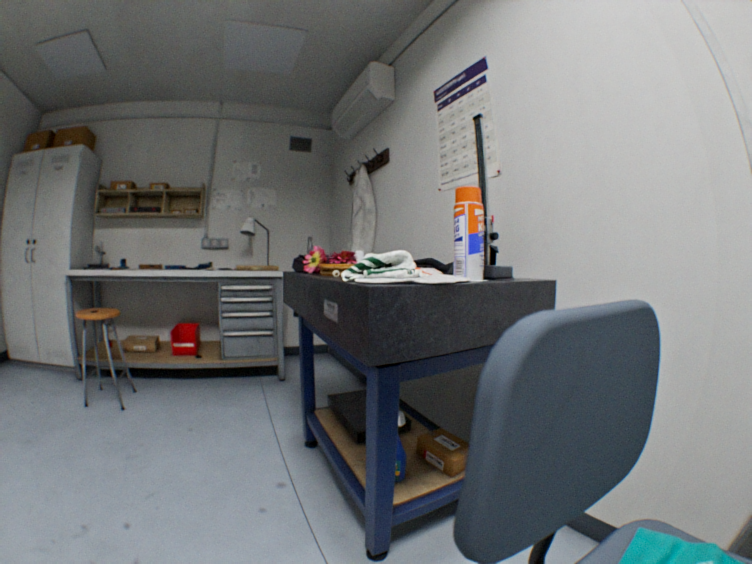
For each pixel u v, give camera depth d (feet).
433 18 4.491
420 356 1.933
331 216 10.079
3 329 4.116
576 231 2.661
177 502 2.556
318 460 4.126
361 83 6.189
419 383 5.306
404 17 5.128
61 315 5.191
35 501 1.123
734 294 1.072
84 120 6.212
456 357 2.451
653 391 0.903
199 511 2.527
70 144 5.349
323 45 6.182
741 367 0.902
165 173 7.862
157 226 7.840
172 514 2.309
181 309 8.222
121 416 4.179
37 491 1.306
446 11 4.212
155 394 5.520
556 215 2.887
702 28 0.723
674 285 1.660
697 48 0.921
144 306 7.680
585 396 0.743
